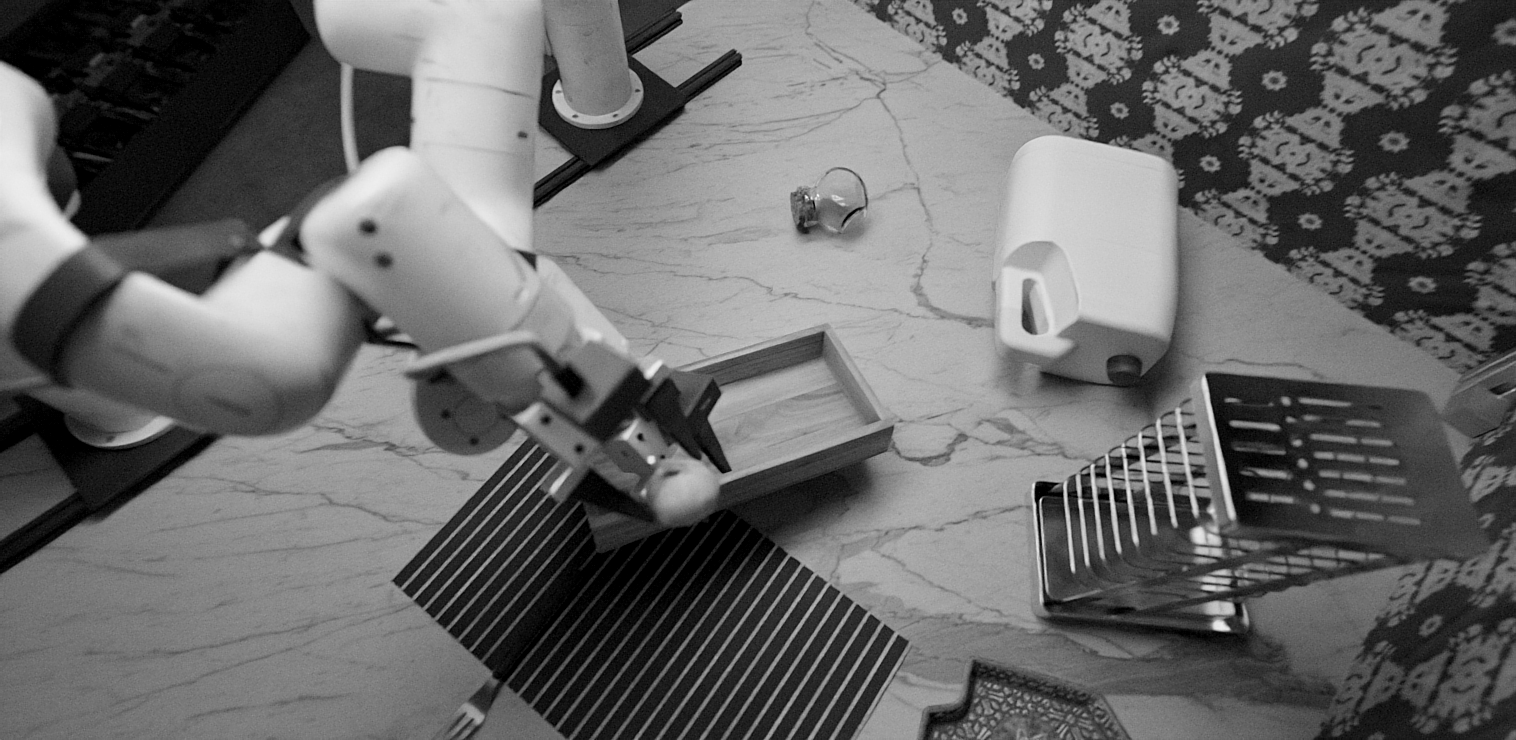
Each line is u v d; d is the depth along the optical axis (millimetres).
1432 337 923
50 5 2058
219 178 1997
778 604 773
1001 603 781
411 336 413
